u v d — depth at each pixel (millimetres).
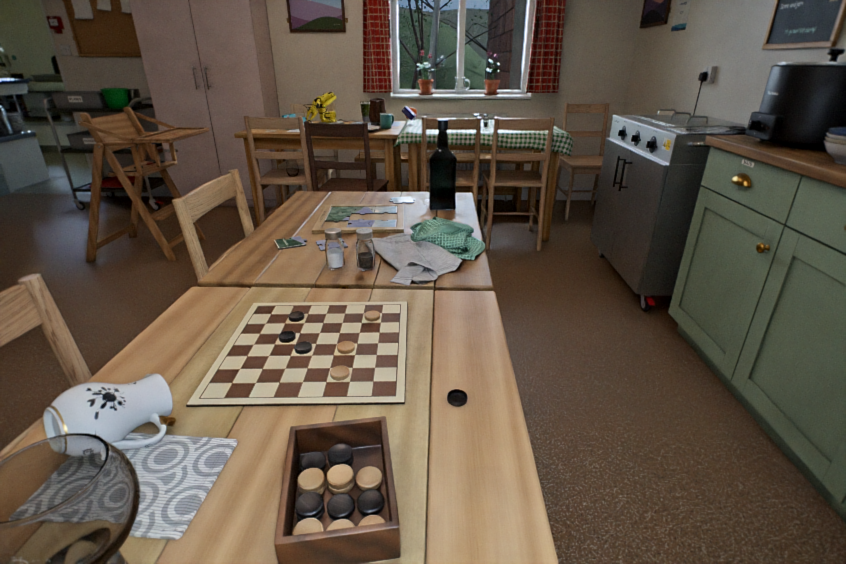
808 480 1441
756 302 1603
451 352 763
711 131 2099
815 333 1361
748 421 1681
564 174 4261
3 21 6364
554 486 1424
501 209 4077
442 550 454
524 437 591
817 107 1494
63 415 514
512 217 3869
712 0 2718
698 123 2351
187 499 504
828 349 1315
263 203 3157
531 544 460
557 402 1774
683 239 2230
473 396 663
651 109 3484
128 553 451
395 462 554
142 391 582
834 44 1859
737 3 2488
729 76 2547
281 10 3775
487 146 3082
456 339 798
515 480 530
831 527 1299
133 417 564
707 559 1215
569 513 1339
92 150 3799
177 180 4018
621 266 2559
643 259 2286
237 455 564
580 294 2594
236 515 489
